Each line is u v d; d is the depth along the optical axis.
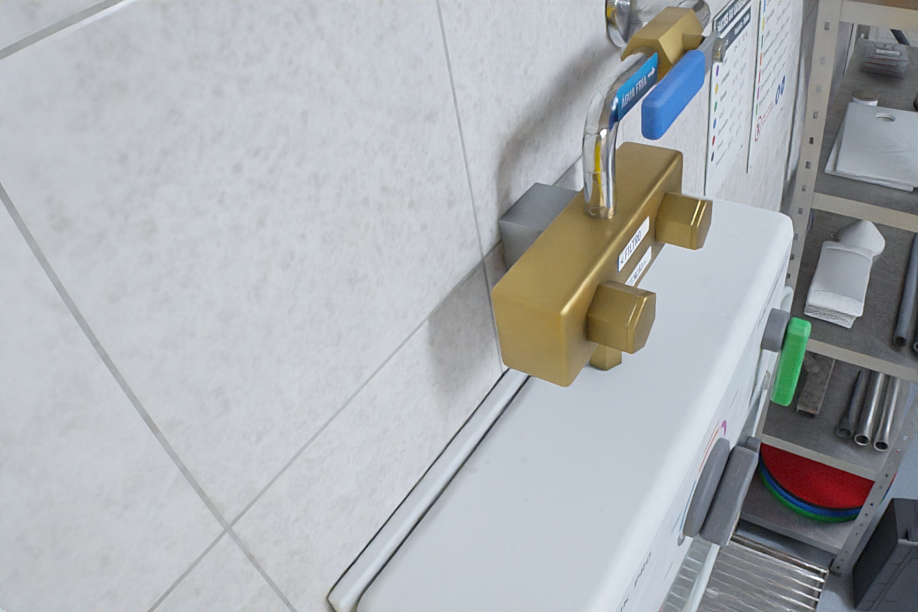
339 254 0.255
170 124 0.181
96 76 0.158
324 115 0.229
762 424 1.601
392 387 0.309
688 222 0.339
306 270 0.243
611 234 0.313
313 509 0.283
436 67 0.273
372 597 0.302
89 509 0.189
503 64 0.313
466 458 0.365
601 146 0.299
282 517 0.267
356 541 0.318
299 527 0.278
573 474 0.338
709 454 0.397
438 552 0.315
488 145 0.322
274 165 0.217
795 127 1.176
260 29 0.196
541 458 0.349
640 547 0.306
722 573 1.763
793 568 1.690
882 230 1.605
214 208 0.202
